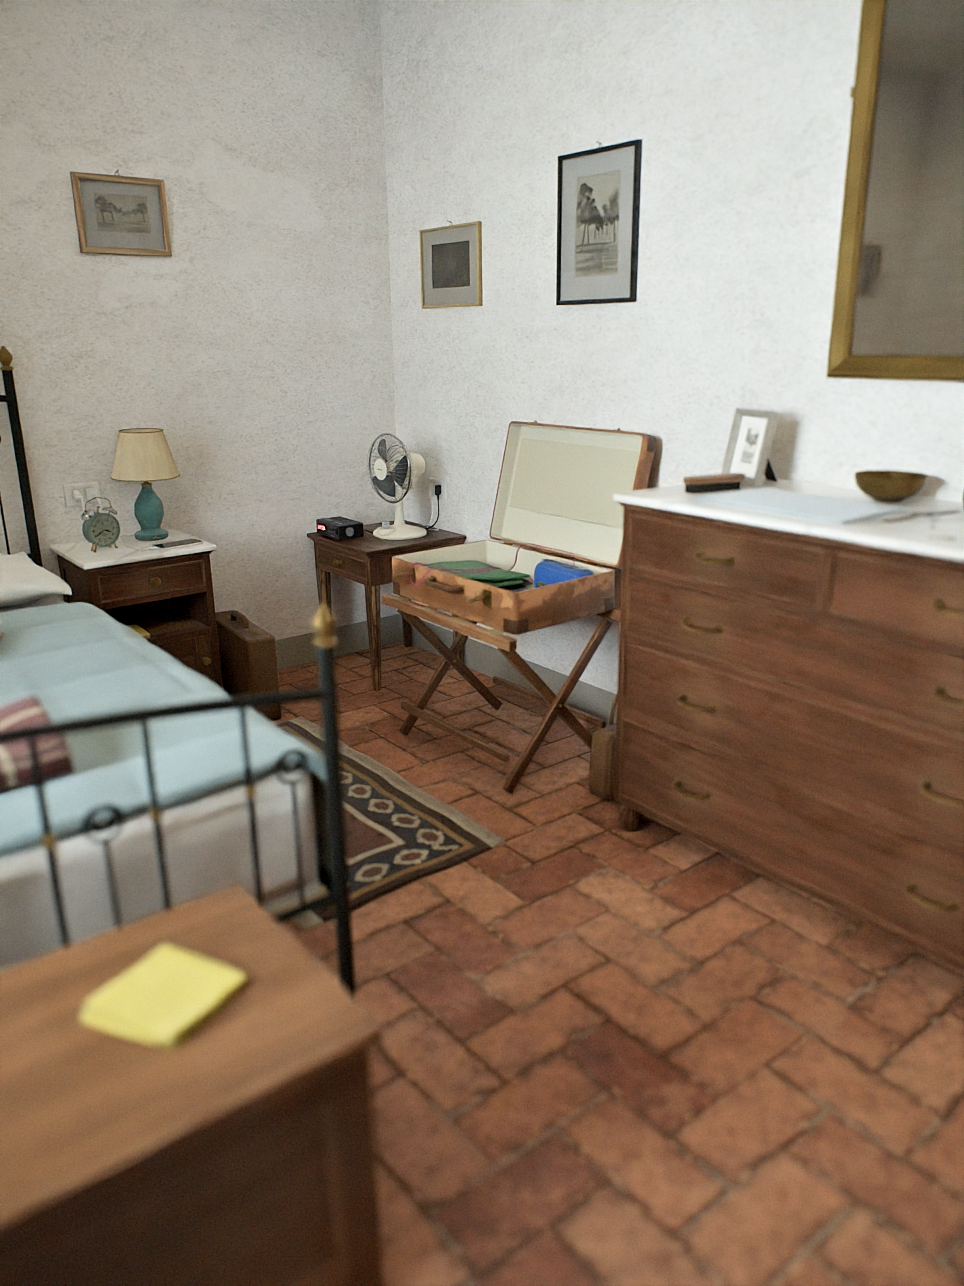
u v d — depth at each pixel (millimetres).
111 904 1565
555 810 2762
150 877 1598
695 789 2392
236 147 3355
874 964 2077
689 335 2746
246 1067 1157
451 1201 1520
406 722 3268
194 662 3329
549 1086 1750
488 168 3268
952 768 1847
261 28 3314
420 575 2991
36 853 1486
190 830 1626
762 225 2494
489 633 2716
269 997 1280
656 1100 1716
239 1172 1162
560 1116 1683
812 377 2468
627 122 2770
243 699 1587
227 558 3692
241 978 1298
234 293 3470
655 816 2523
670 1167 1577
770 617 2112
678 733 2398
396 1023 1914
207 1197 1141
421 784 2930
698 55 2544
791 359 2505
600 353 3030
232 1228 1176
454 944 2160
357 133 3618
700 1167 1576
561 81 2936
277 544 3810
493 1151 1612
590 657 2938
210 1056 1176
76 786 1609
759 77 2419
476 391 3556
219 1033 1214
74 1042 1202
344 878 1798
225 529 3660
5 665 2224
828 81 2282
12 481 3159
